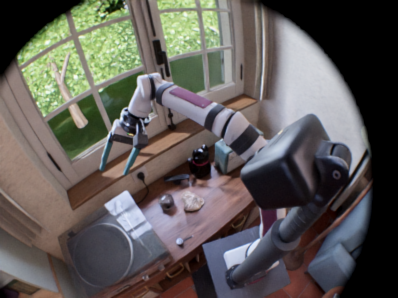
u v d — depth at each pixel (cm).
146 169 98.7
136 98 35.7
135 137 35.6
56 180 78.8
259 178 13.8
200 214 89.6
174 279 126.8
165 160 103.0
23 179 56.9
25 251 64.9
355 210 77.2
